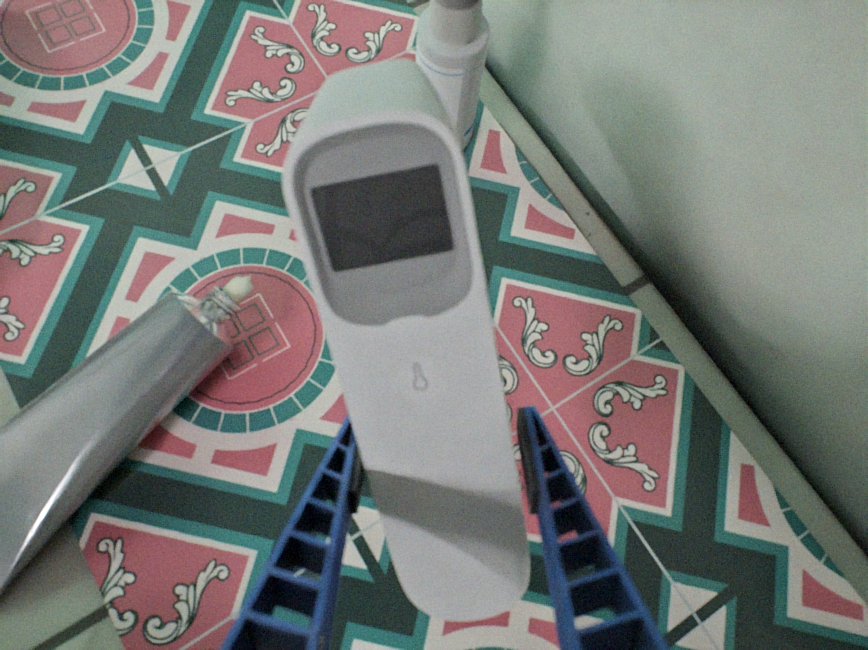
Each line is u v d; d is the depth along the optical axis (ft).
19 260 0.925
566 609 0.383
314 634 0.369
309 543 0.432
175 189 0.980
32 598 0.790
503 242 0.988
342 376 0.465
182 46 1.068
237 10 1.101
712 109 0.776
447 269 0.436
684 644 0.815
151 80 1.042
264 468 0.851
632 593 0.393
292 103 1.046
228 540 0.819
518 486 0.507
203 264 0.942
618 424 0.904
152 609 0.787
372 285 0.441
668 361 0.941
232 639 0.367
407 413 0.478
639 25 0.812
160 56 1.059
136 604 0.788
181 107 1.029
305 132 0.397
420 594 0.553
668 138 0.869
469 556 0.536
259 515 0.831
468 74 0.859
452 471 0.500
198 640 0.780
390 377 0.467
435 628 0.801
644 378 0.930
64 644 0.776
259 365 0.897
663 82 0.825
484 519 0.520
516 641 0.803
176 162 0.995
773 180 0.750
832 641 0.829
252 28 1.091
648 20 0.794
